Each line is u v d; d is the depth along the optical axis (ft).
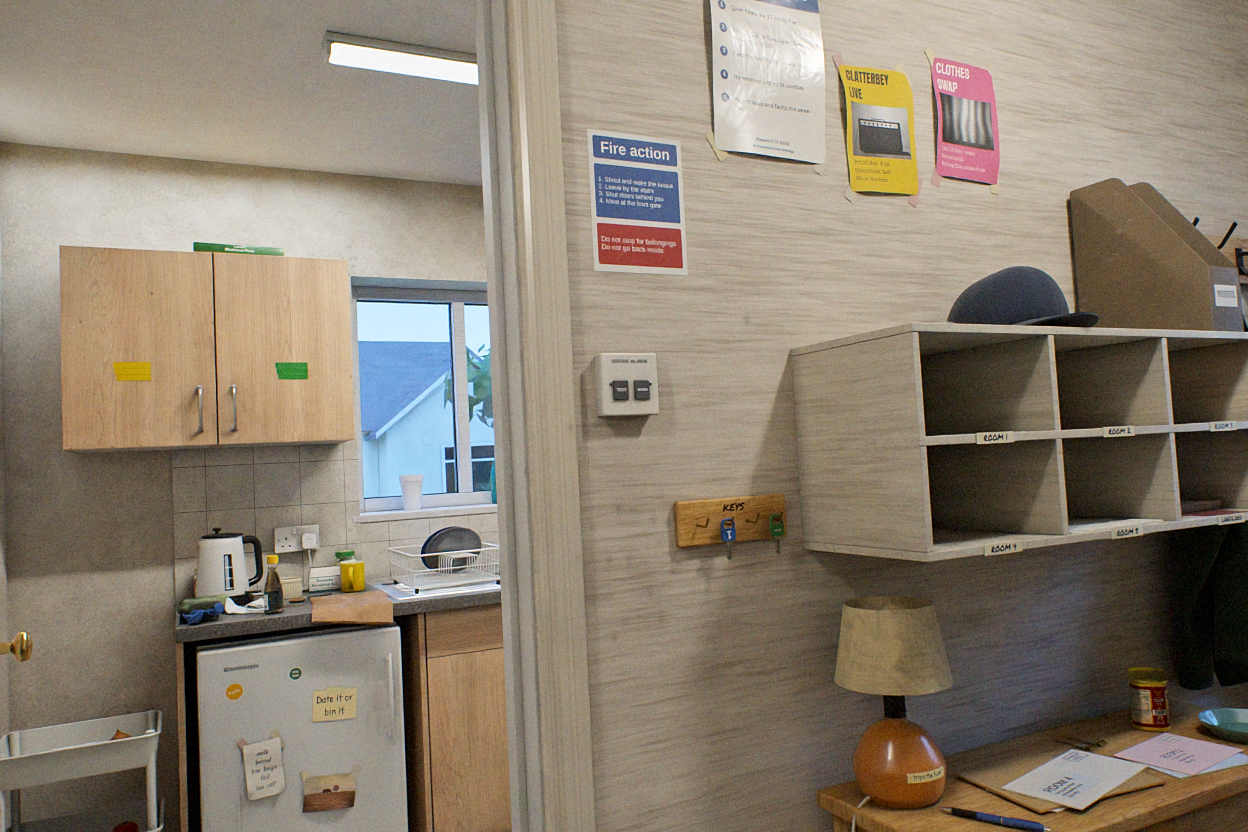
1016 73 5.411
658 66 4.285
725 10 4.457
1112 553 5.493
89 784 9.211
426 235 11.188
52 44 7.294
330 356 9.583
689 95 4.353
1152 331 4.479
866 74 4.861
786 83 4.606
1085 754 4.506
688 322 4.260
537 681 3.798
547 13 3.976
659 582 4.093
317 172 10.653
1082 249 5.420
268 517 10.119
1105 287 5.292
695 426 4.236
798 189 4.609
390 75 8.191
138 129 9.128
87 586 9.325
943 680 4.022
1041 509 4.194
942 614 4.843
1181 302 4.896
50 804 9.051
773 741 4.306
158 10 6.857
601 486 3.998
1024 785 4.144
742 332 4.393
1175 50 6.147
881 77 4.905
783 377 4.484
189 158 10.019
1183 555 5.454
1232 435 5.019
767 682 4.315
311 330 9.516
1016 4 5.455
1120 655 5.460
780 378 4.475
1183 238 5.144
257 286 9.307
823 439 4.299
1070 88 5.625
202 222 10.057
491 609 9.265
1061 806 3.924
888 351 3.894
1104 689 5.374
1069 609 5.288
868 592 4.628
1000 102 5.331
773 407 4.444
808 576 4.466
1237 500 5.004
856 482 4.097
